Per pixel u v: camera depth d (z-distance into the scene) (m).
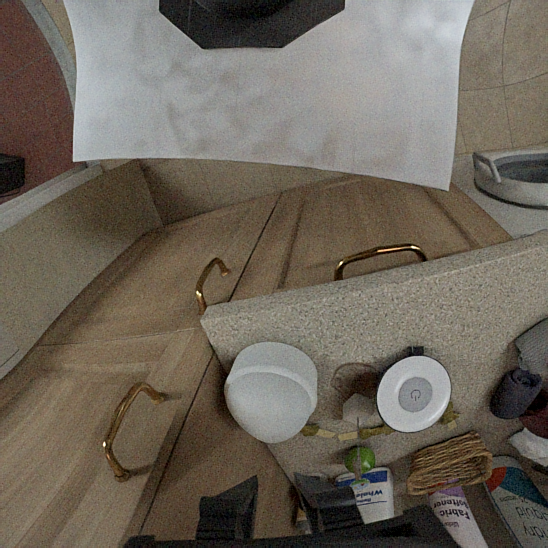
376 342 0.423
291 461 0.573
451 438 0.499
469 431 0.492
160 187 1.343
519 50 0.879
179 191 1.341
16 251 0.645
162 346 0.485
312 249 0.637
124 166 1.200
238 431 0.474
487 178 0.690
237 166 1.266
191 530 0.278
